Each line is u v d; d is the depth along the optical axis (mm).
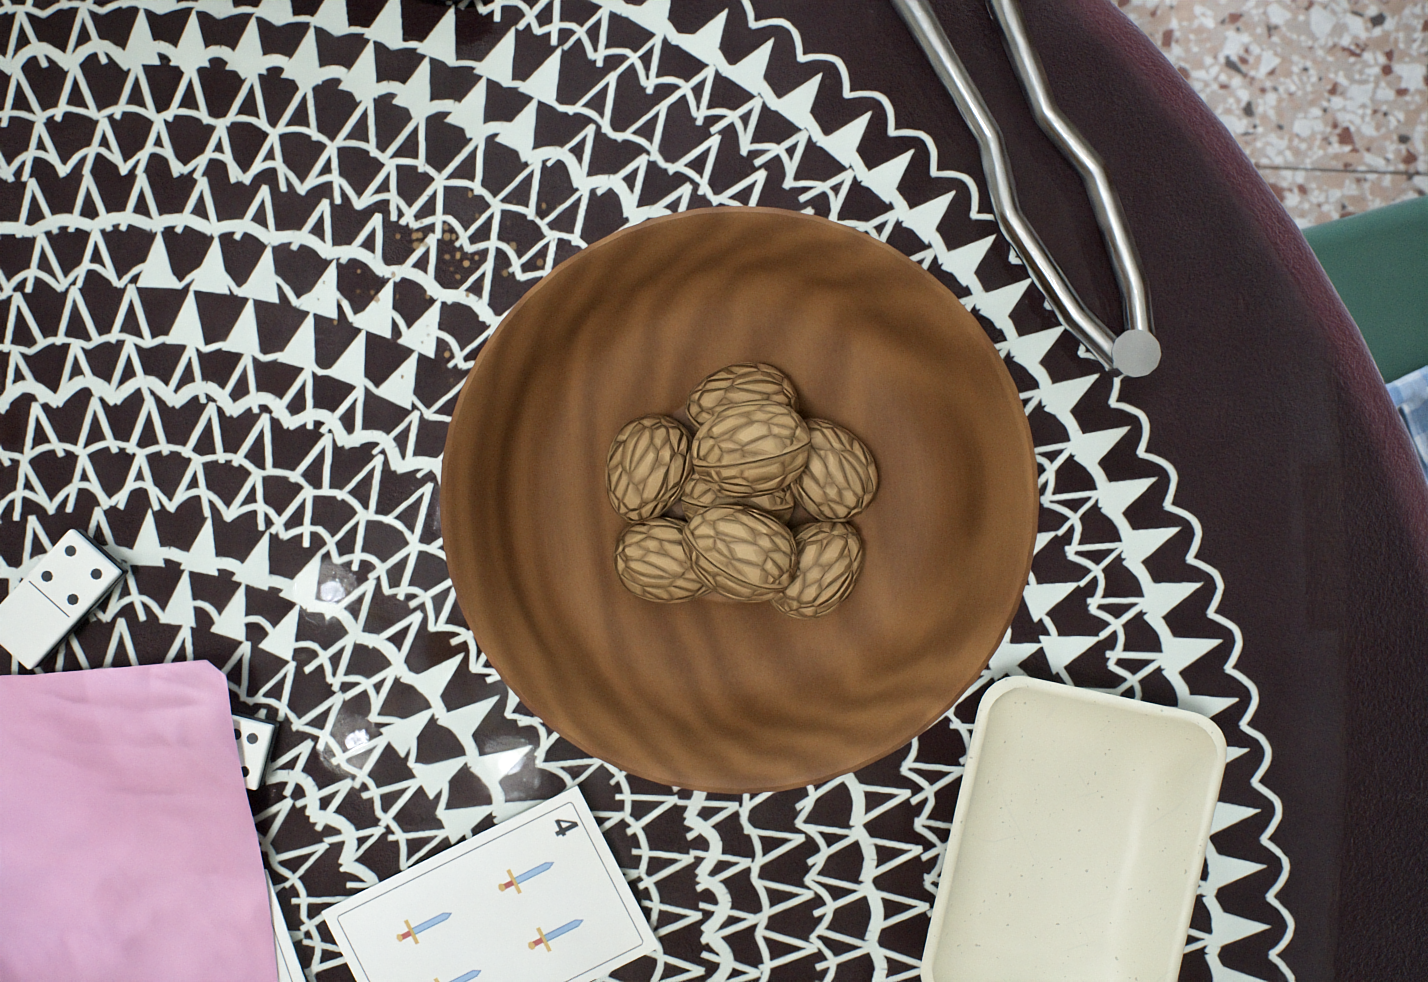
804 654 391
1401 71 1157
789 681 388
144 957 399
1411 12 1157
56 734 402
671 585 375
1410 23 1157
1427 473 683
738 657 393
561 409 388
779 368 396
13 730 405
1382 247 688
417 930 407
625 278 366
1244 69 1157
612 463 378
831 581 373
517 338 353
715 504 376
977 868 401
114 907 401
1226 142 415
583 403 390
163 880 404
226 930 404
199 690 392
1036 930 403
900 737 347
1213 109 1157
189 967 400
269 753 404
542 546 387
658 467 374
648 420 380
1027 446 346
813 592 373
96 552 400
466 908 407
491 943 407
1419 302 688
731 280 381
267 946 405
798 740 365
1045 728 402
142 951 399
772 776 349
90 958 393
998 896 403
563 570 389
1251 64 1157
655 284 377
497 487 373
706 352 394
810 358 393
